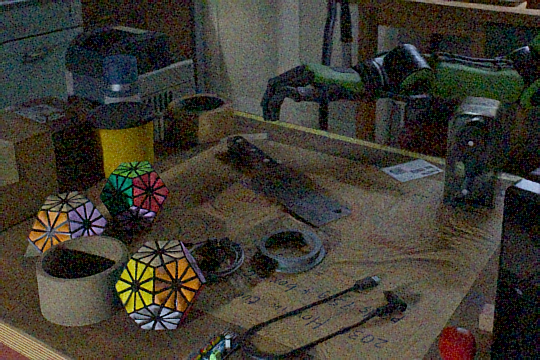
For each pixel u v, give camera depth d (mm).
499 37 2075
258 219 866
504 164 2831
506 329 560
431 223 859
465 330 543
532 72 1215
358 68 1063
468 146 863
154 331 658
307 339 648
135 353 629
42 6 2615
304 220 864
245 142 1055
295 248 801
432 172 1001
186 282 649
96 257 736
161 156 1052
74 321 663
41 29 2622
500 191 946
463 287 729
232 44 3533
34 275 746
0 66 2506
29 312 685
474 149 861
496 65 1208
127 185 814
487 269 763
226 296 711
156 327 656
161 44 1169
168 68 1191
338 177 984
